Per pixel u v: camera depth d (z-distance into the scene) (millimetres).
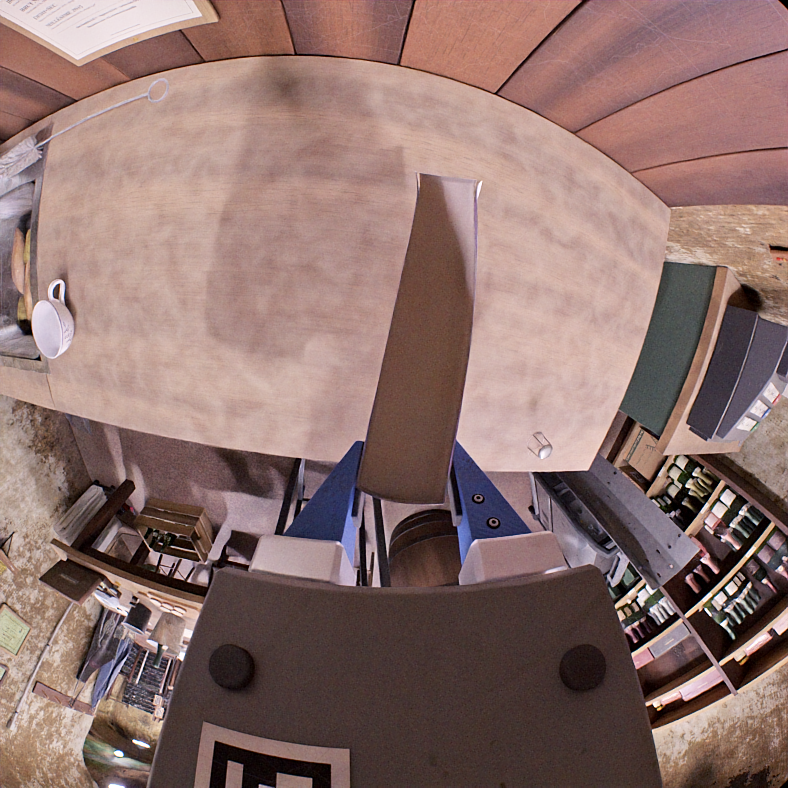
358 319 346
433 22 127
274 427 395
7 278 270
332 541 58
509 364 393
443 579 1232
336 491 75
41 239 203
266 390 370
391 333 79
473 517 64
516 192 291
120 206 229
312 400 384
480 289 344
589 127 223
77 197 199
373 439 73
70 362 301
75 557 770
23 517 720
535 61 147
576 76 144
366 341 358
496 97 229
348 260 314
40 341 242
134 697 2341
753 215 158
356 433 413
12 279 287
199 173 239
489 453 457
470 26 123
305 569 51
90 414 345
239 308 321
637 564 689
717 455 1050
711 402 440
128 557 1774
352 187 277
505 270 336
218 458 1456
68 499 1160
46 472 979
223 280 303
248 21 113
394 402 75
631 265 341
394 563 1494
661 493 1392
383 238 308
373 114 237
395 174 275
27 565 648
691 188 210
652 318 634
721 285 378
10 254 256
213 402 368
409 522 1710
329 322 343
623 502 959
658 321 612
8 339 297
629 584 1316
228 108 206
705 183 178
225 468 1488
